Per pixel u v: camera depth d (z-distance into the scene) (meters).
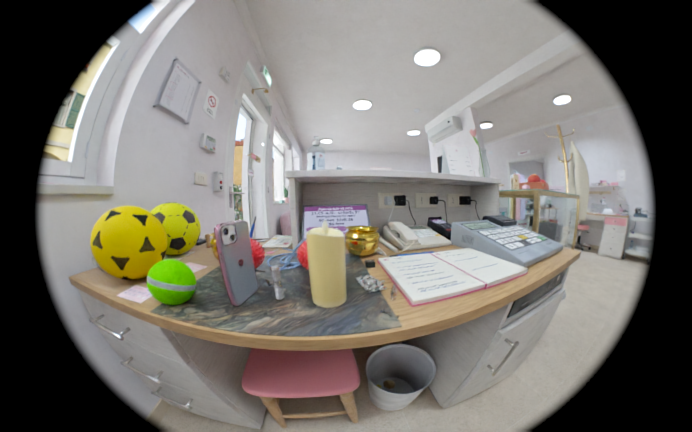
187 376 0.156
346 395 0.271
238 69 0.941
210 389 0.166
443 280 0.273
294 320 0.193
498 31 0.577
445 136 2.650
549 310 0.263
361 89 2.110
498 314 0.255
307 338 0.161
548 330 0.475
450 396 0.277
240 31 0.700
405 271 0.334
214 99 0.790
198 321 0.154
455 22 0.664
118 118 0.249
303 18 0.777
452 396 0.269
